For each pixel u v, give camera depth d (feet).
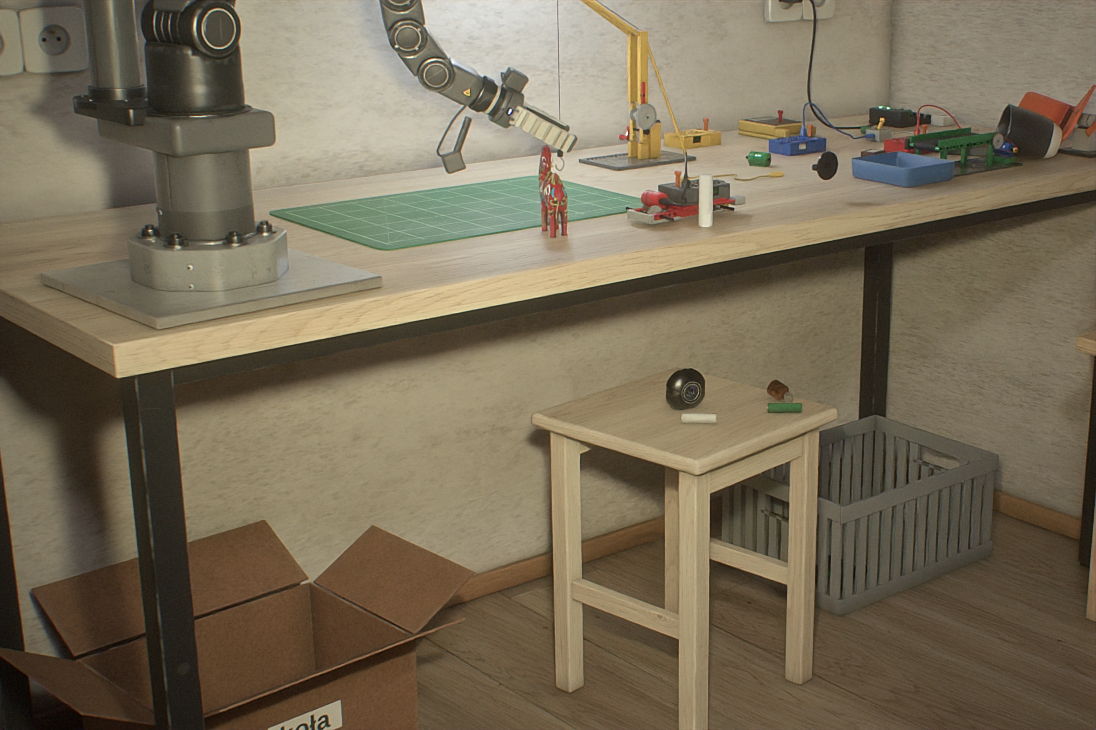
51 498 7.597
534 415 7.905
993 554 10.057
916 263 10.881
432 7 8.353
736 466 7.657
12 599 7.275
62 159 7.281
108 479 7.762
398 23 6.435
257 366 5.822
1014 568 9.859
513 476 9.391
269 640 8.027
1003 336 10.460
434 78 6.554
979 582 9.658
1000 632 9.030
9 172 7.141
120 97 5.927
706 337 10.162
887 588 9.424
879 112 10.082
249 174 5.964
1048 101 9.246
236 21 5.777
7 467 7.427
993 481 9.914
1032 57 9.885
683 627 7.668
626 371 9.785
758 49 9.910
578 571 8.160
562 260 6.549
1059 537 10.326
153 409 5.582
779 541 10.157
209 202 5.840
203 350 5.548
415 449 8.896
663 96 9.498
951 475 9.588
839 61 10.395
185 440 7.981
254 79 7.799
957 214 8.051
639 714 8.106
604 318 9.579
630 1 9.184
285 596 8.039
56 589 7.545
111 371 5.389
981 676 8.539
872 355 10.831
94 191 7.409
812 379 10.898
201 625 7.732
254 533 8.227
